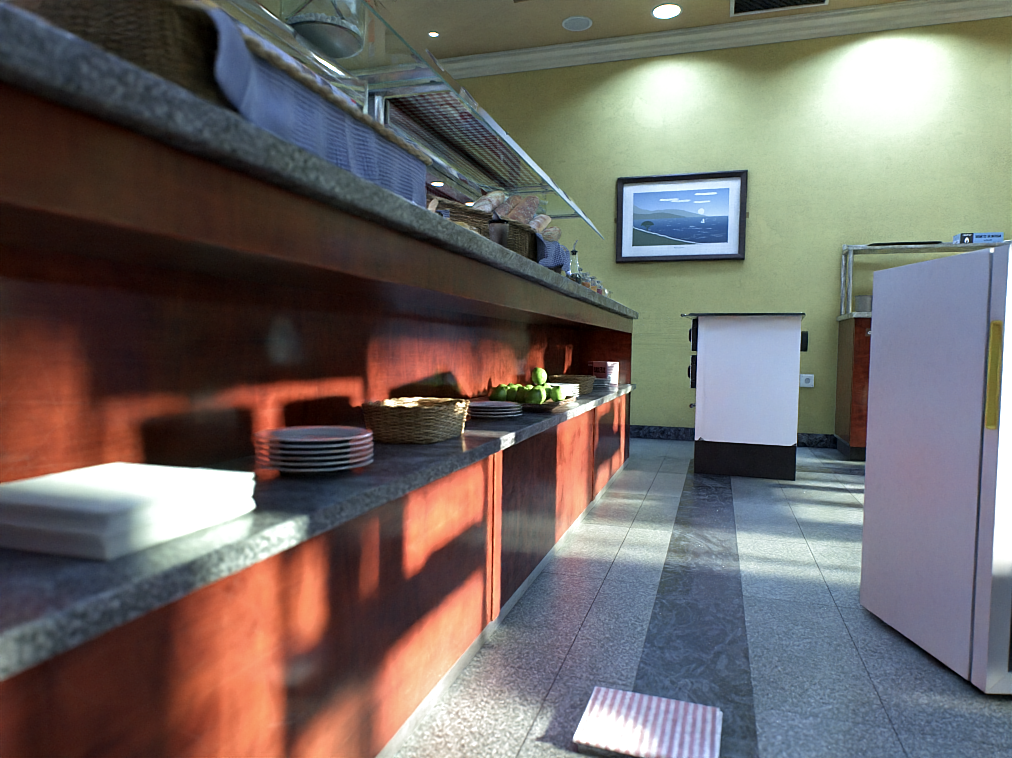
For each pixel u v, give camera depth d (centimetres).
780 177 468.5
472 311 203.3
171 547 64.5
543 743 112.7
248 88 70.2
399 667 109.2
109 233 67.9
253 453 118.9
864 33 449.1
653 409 501.6
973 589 132.2
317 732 86.7
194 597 65.3
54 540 61.9
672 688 131.7
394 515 105.8
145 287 95.4
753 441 351.2
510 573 168.1
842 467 389.5
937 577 142.6
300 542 81.9
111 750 56.7
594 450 276.9
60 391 83.5
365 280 112.5
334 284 120.6
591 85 504.8
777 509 283.0
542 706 124.4
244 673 72.7
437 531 122.6
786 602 177.9
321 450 99.9
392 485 98.2
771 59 466.9
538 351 306.0
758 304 476.4
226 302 111.2
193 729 65.7
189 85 66.2
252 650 73.8
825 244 461.8
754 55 470.1
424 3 445.0
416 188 111.7
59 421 83.5
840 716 122.4
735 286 480.5
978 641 130.2
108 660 56.1
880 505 164.2
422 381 186.3
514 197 232.0
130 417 93.6
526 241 181.2
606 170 504.3
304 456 99.4
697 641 153.2
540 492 194.9
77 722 53.5
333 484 94.9
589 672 137.7
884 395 163.2
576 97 508.6
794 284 468.8
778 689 131.9
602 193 505.9
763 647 150.6
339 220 87.3
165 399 99.5
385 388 165.6
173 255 84.1
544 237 191.9
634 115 496.4
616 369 356.2
